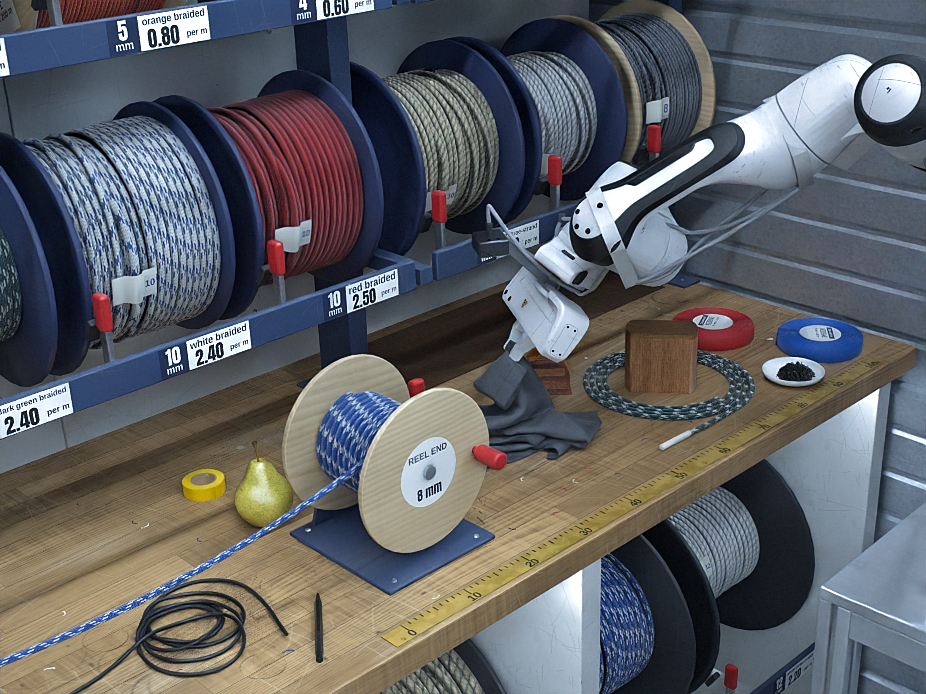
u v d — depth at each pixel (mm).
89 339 1534
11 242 1511
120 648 1485
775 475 2406
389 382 1707
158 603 1565
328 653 1465
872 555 1559
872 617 1464
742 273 2429
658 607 2210
